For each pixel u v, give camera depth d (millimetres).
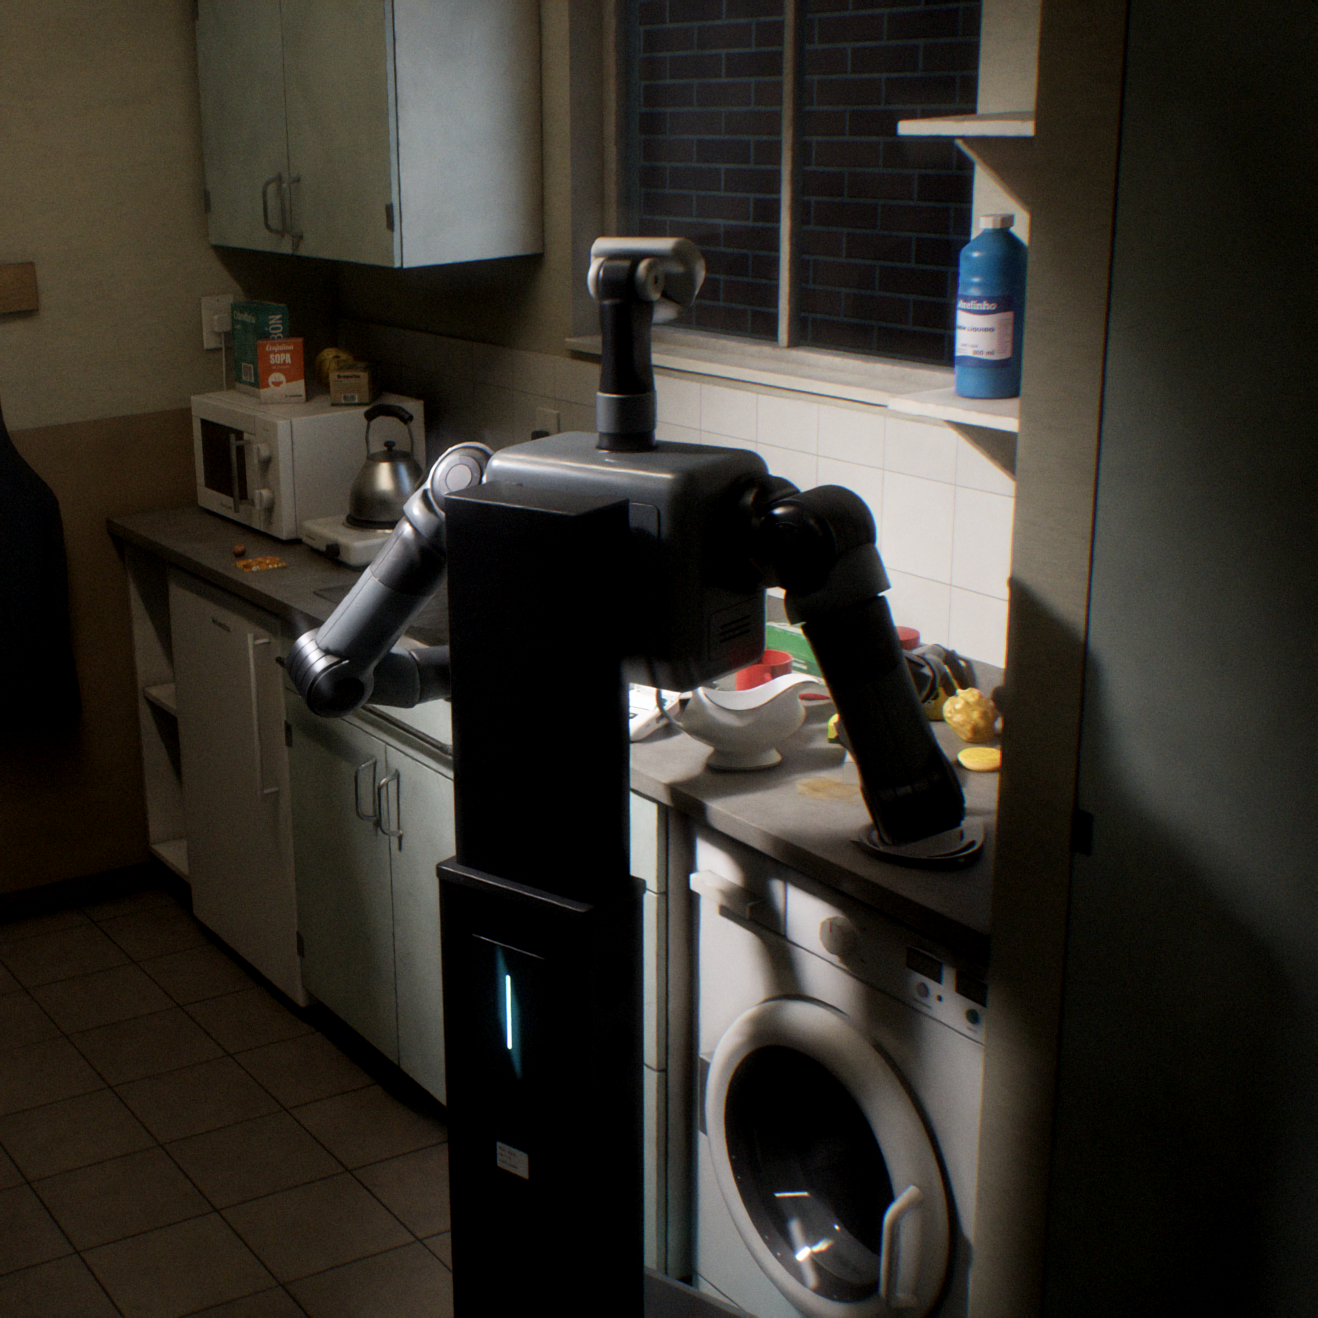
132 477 4484
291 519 4092
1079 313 1909
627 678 2144
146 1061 3934
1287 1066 1848
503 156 3706
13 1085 3872
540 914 2189
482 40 3630
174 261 4399
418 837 3400
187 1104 3761
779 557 2075
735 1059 2688
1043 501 1992
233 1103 3754
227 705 4082
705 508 2095
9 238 4232
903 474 3013
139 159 4309
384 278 4374
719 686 3058
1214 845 1878
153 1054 3960
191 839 4411
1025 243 2731
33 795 4575
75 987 4272
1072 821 2029
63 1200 3465
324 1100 3745
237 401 4284
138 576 4525
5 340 4283
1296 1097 1845
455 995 2319
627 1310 2346
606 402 2187
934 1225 2403
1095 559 1946
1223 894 1879
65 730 4568
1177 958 1942
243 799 4094
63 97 4206
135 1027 4077
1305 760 1772
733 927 2712
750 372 3276
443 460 2388
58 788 4597
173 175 4350
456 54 3615
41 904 4647
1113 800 1980
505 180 3720
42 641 4367
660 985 2815
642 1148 2306
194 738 4284
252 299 4499
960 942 2210
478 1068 2318
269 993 4189
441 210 3680
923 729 2082
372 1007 3693
